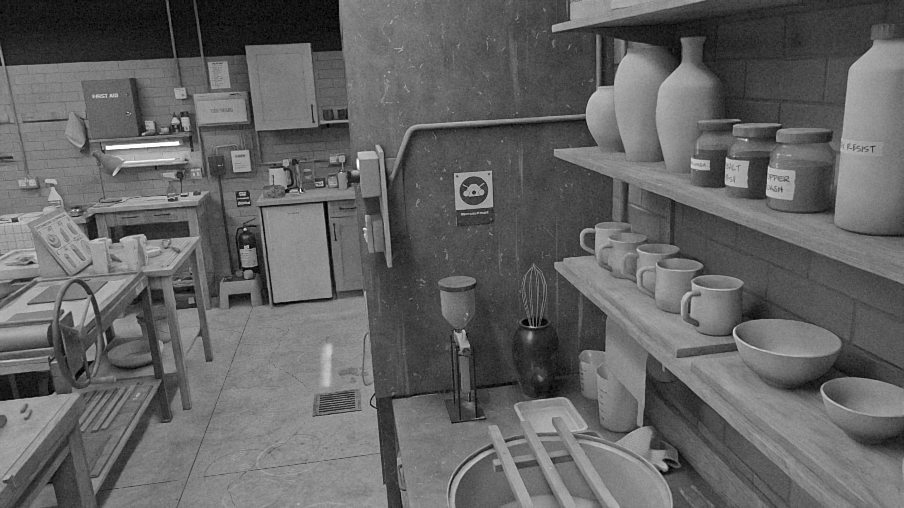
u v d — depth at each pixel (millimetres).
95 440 3048
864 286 1041
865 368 1055
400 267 1953
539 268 2025
